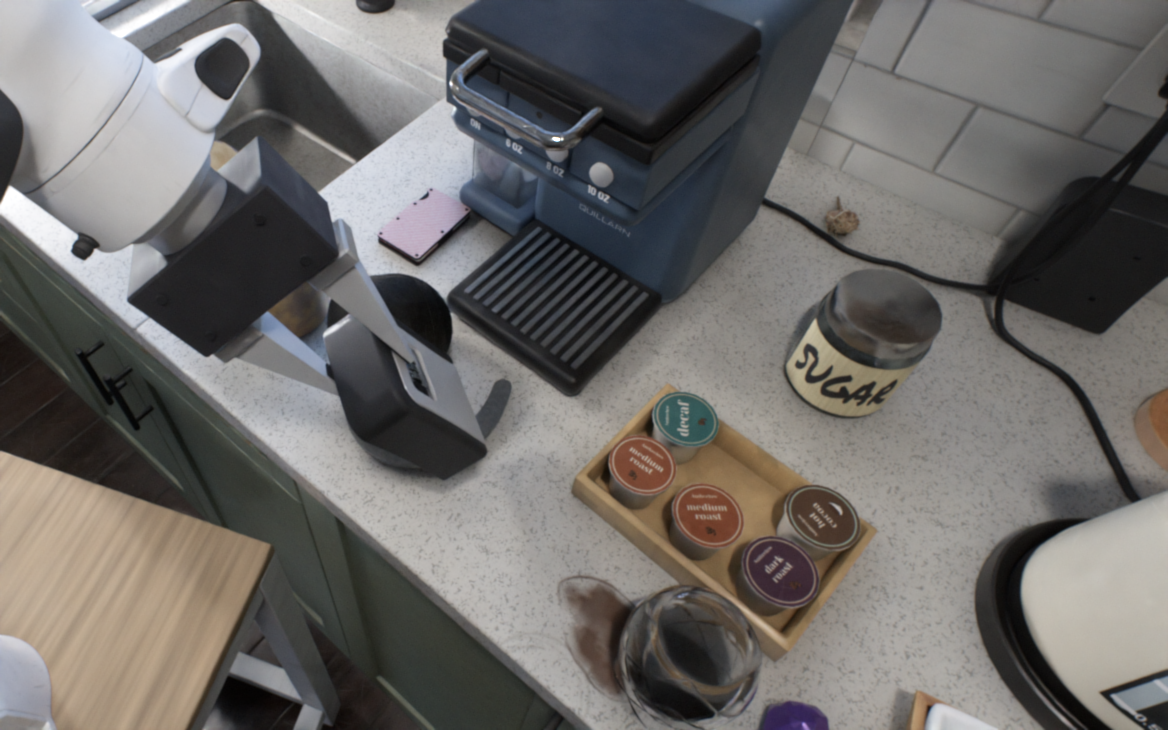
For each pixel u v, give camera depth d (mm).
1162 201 649
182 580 804
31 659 747
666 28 506
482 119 564
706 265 743
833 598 590
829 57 791
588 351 689
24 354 1894
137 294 415
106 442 1744
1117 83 655
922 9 713
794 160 868
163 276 411
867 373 622
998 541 612
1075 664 513
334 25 1054
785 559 558
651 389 702
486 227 825
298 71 1177
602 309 719
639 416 652
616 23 512
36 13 323
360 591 971
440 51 1010
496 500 645
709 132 525
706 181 618
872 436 668
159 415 1132
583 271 743
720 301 757
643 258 716
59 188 356
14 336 1927
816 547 564
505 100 536
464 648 790
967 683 555
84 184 354
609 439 674
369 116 1123
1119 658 488
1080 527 543
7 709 668
